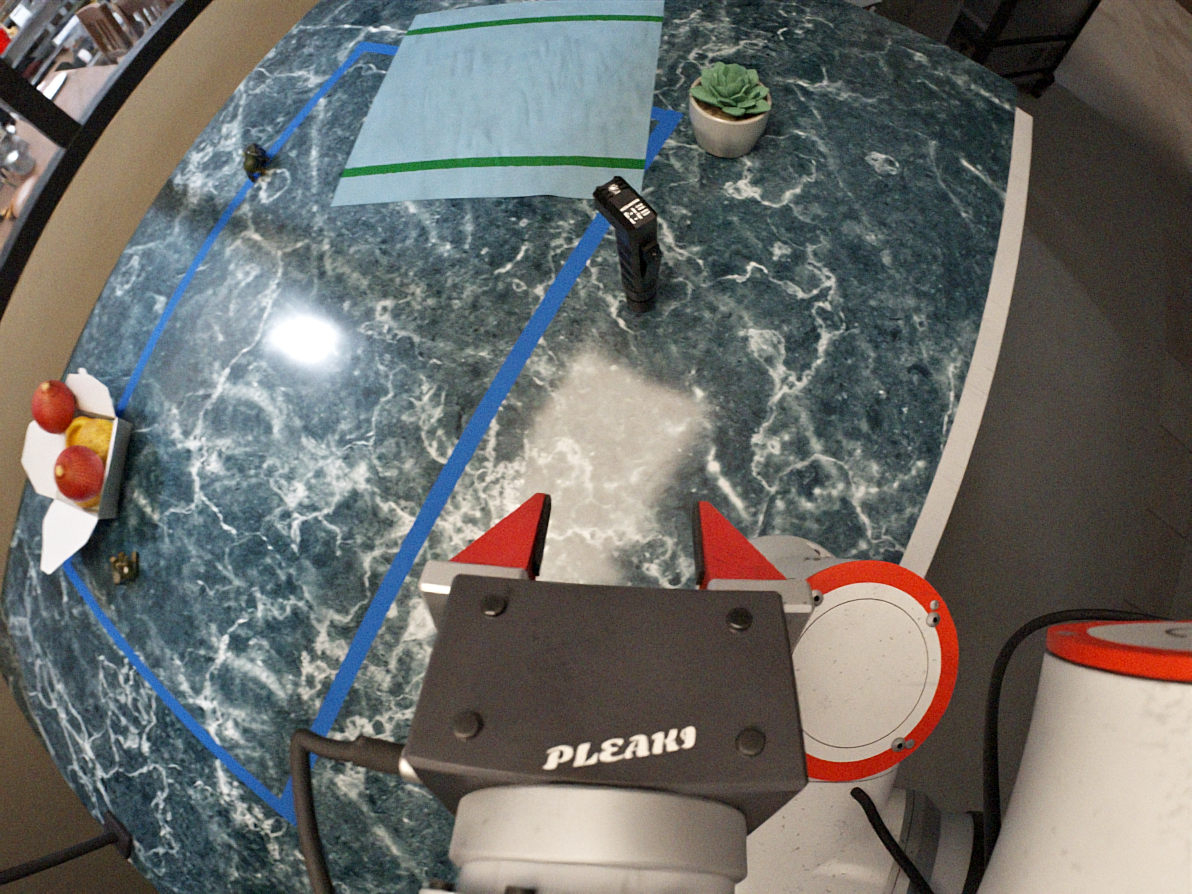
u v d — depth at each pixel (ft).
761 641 0.394
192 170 2.080
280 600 1.611
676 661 0.383
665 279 1.678
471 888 0.277
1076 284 4.183
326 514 1.649
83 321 2.174
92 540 1.752
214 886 1.408
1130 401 3.894
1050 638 0.238
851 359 1.571
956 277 1.583
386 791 1.457
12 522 1.992
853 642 0.787
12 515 1.985
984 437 4.047
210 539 1.681
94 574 1.721
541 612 0.417
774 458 1.541
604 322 1.670
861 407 1.541
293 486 1.680
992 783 0.432
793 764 0.314
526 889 0.243
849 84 1.773
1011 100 1.705
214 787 1.499
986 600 3.789
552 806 0.292
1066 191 4.380
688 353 1.625
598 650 0.391
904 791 0.827
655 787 0.308
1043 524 3.833
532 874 0.265
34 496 1.854
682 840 0.279
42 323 1.899
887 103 1.742
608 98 1.842
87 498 1.546
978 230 1.606
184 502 1.722
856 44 1.817
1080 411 3.961
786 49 1.834
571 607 0.422
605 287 1.693
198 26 1.913
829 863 0.712
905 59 1.784
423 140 1.895
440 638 0.394
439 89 1.949
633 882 0.258
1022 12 3.099
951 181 1.652
